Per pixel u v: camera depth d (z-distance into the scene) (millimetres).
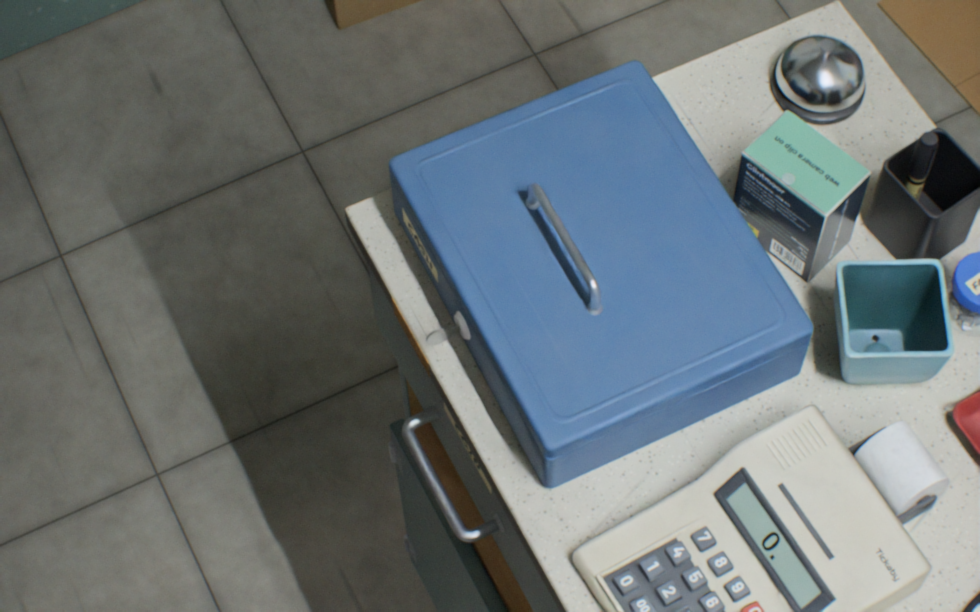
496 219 1430
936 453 1410
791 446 1353
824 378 1445
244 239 2598
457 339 1469
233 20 2799
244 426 2450
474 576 1813
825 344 1460
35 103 2728
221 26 2794
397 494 2396
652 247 1415
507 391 1377
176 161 2668
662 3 2800
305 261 2578
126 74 2751
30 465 2425
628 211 1432
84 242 2601
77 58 2770
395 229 1522
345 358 2499
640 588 1334
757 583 1333
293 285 2559
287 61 2757
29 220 2622
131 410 2464
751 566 1339
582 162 1455
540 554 1375
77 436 2446
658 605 1327
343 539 2365
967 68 2726
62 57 2771
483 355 1409
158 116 2710
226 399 2471
